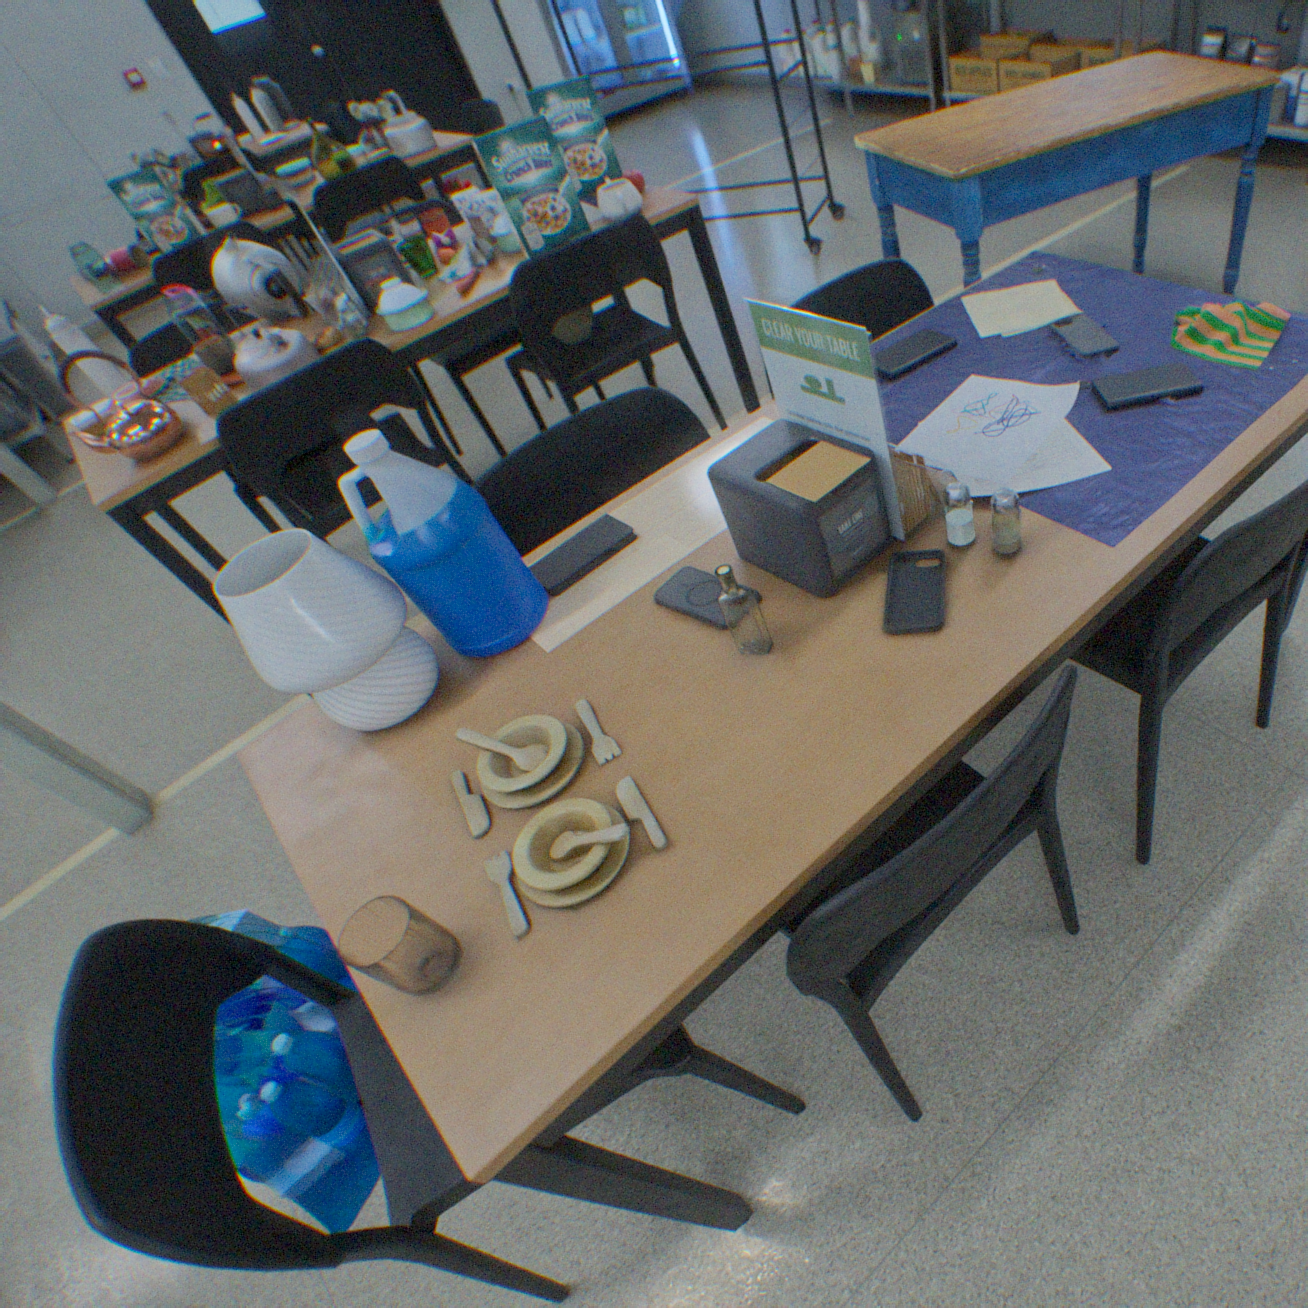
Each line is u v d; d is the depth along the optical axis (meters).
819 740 0.891
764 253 3.758
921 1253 1.212
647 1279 1.231
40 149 4.203
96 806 1.866
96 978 0.776
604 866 0.811
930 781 0.916
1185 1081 1.316
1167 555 1.081
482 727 0.973
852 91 5.647
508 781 0.867
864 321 1.595
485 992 0.755
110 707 2.317
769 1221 1.264
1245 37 3.507
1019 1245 1.203
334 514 1.929
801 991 0.862
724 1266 1.231
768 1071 1.412
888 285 1.580
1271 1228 1.171
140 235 3.166
